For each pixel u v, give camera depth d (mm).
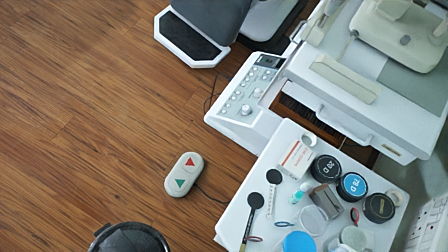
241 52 2234
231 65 2187
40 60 2010
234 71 2174
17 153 1801
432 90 1144
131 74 2061
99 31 2138
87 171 1816
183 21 2131
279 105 1285
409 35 1129
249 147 1411
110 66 2061
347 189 1137
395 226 1151
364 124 1094
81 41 2094
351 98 1092
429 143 1071
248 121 1361
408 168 1563
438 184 1268
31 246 1654
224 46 2062
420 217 1178
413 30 1139
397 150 1118
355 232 1007
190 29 2117
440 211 1097
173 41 2067
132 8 2236
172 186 1810
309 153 1171
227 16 1925
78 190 1775
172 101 2035
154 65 2106
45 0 2162
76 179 1794
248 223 1081
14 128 1846
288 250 980
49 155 1819
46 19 2114
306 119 1308
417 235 1133
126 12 2218
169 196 1829
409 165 1572
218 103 1445
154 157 1895
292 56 1419
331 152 1217
